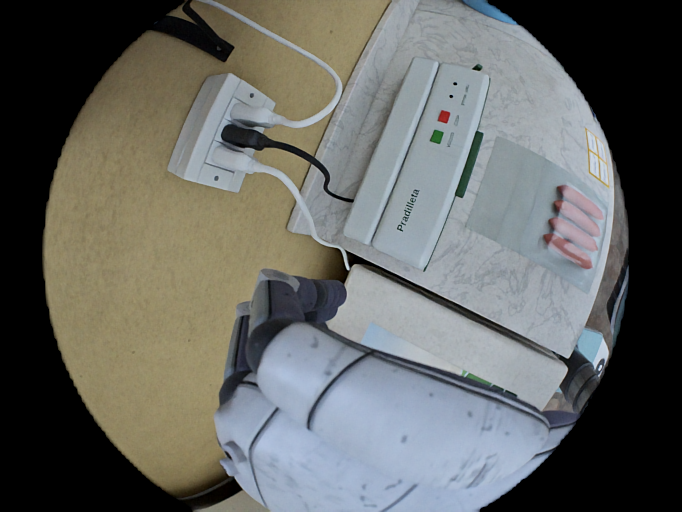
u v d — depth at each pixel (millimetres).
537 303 381
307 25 308
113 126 175
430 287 470
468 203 442
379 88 517
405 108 415
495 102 410
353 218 453
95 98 129
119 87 154
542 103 361
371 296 549
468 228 442
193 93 240
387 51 472
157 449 372
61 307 168
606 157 282
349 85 449
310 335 50
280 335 51
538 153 378
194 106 241
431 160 398
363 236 445
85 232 191
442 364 478
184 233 320
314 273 682
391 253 426
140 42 132
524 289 394
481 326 456
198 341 415
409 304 514
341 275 839
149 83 185
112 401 259
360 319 557
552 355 424
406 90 414
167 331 347
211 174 264
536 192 384
